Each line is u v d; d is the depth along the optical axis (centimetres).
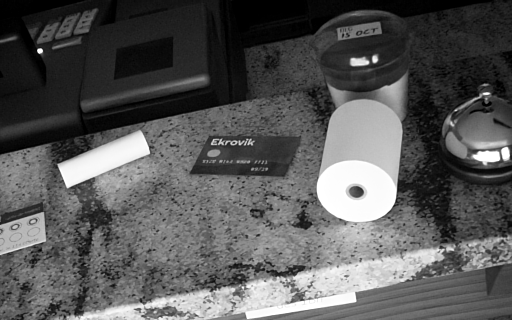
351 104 84.3
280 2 270.3
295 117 95.1
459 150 82.1
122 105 104.6
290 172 89.6
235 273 82.4
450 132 82.8
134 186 93.4
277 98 97.9
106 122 104.9
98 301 83.8
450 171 84.0
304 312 98.7
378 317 99.4
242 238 85.1
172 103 103.6
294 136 93.1
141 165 95.3
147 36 109.7
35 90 110.3
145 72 104.5
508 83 91.7
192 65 103.4
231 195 89.3
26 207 94.6
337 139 81.9
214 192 90.1
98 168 94.5
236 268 82.8
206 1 126.9
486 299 98.1
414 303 98.3
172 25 110.1
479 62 94.9
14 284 87.8
